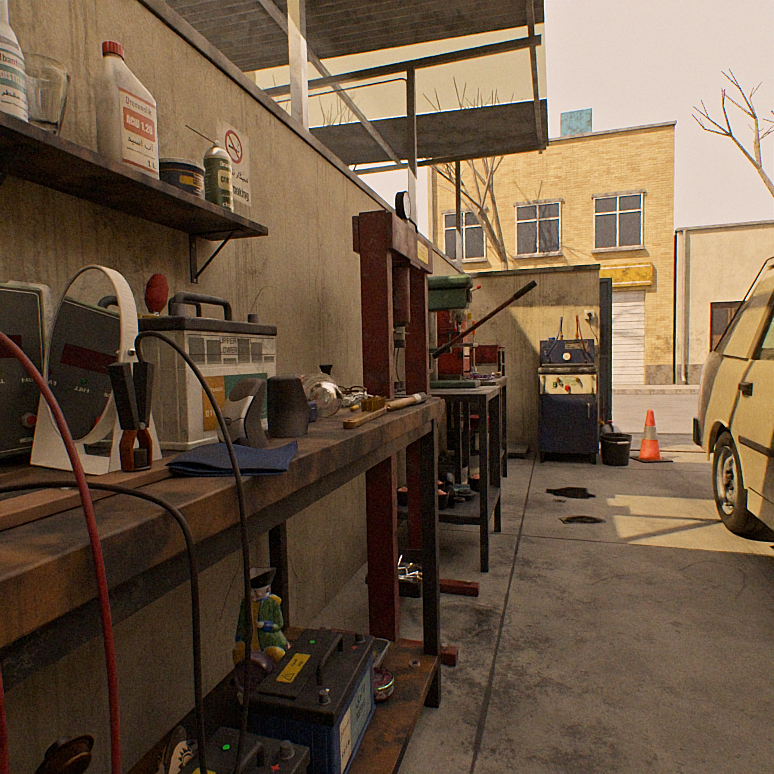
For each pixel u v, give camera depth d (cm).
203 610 136.4
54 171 86.8
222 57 143.1
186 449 69.4
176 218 116.7
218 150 125.2
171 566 45.8
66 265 98.5
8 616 29.7
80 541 34.9
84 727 102.0
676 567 238.8
